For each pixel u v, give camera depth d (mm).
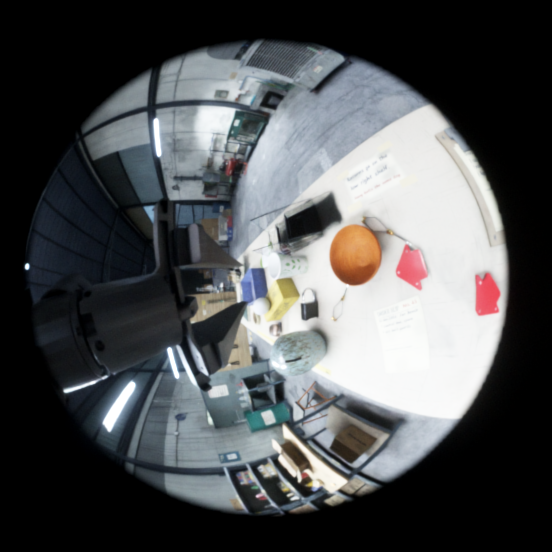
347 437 603
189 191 5275
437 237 117
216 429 2062
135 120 1016
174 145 2679
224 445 1564
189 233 94
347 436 616
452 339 81
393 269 207
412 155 104
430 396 77
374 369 226
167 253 95
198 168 4076
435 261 126
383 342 218
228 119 2297
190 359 105
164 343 68
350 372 287
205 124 2286
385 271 223
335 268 295
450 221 85
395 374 175
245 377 2631
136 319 54
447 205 82
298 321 508
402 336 180
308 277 449
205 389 100
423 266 143
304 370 313
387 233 205
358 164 225
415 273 158
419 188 123
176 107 1337
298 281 499
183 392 3442
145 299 62
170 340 72
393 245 202
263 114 2188
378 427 507
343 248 292
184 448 1186
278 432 2023
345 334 317
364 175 222
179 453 980
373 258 237
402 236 181
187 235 95
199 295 2504
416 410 89
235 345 2573
